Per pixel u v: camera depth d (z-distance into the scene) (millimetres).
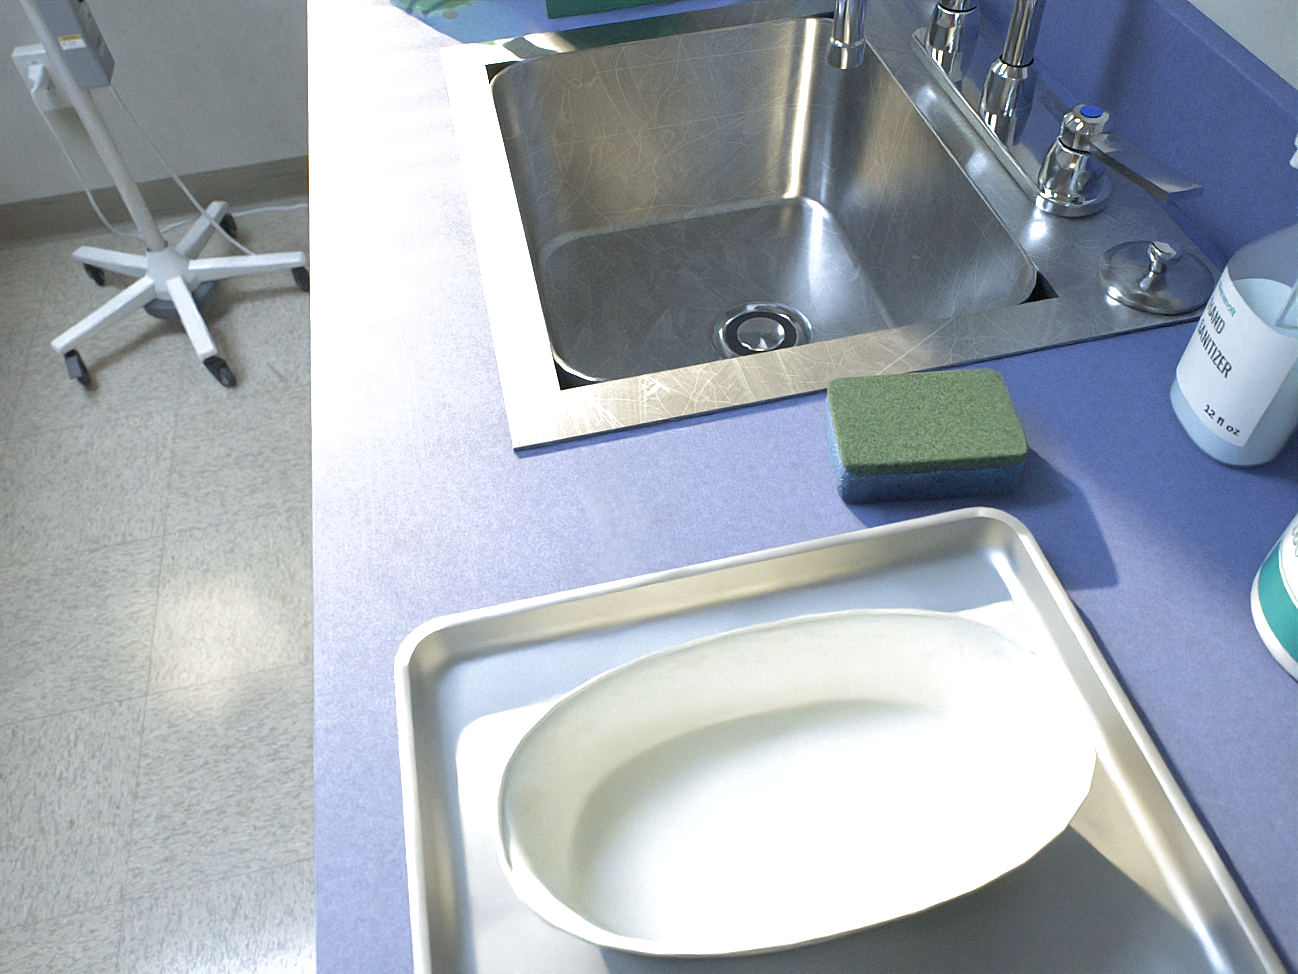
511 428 580
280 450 1811
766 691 450
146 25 1962
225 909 1304
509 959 400
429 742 456
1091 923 399
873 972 391
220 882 1327
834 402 542
